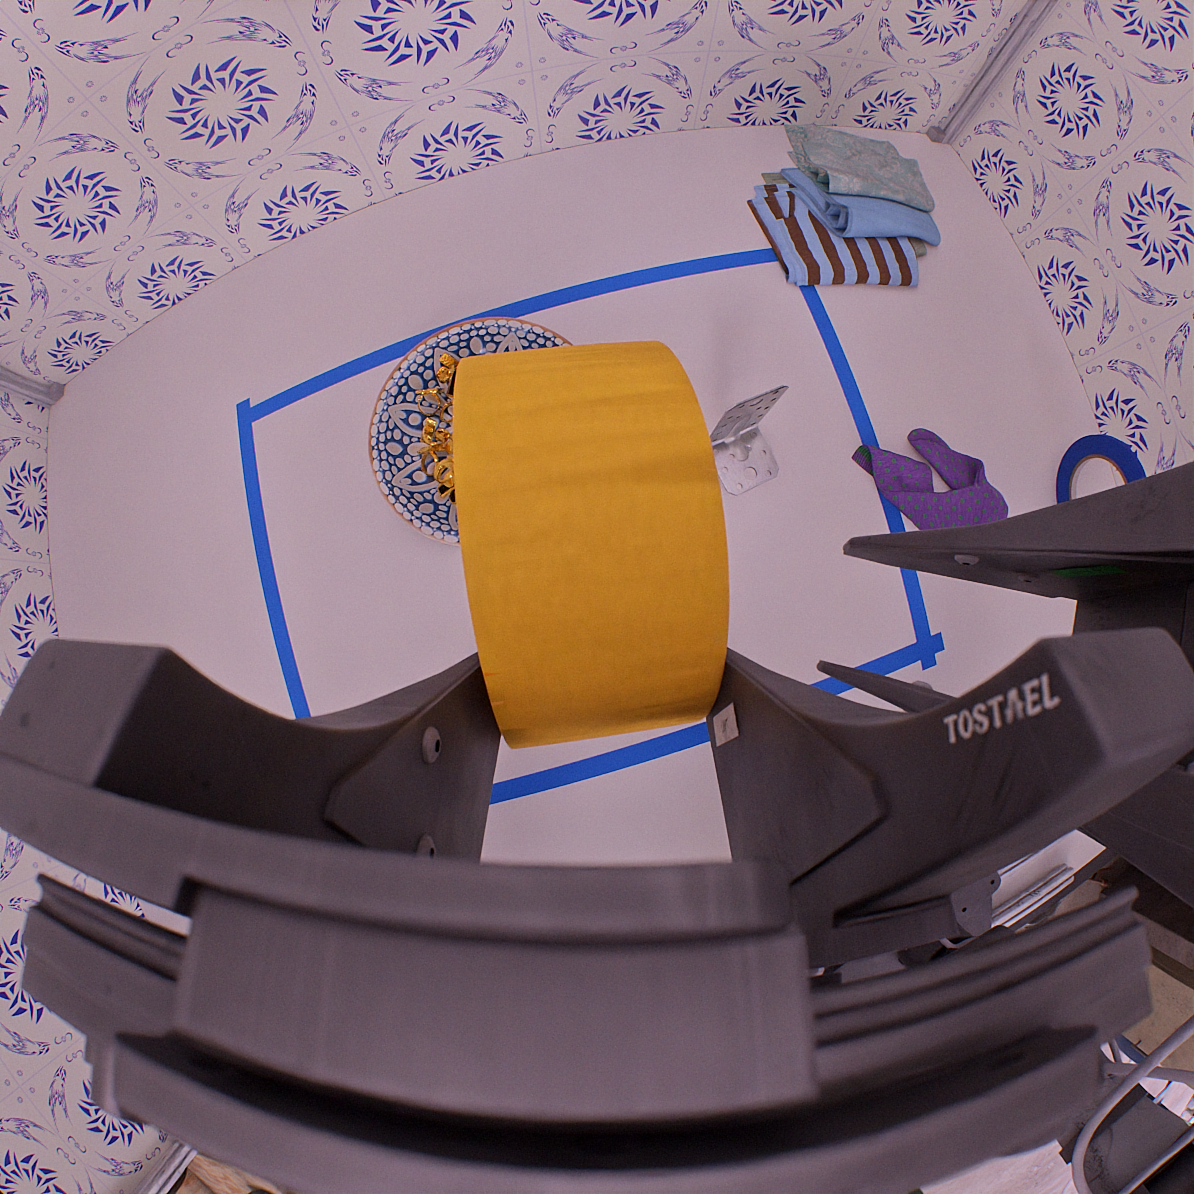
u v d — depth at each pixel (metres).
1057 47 0.202
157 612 0.425
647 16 0.281
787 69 0.354
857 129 0.444
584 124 0.411
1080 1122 0.109
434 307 0.434
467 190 0.439
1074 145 0.275
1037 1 0.170
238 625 0.424
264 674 0.423
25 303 0.284
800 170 0.438
